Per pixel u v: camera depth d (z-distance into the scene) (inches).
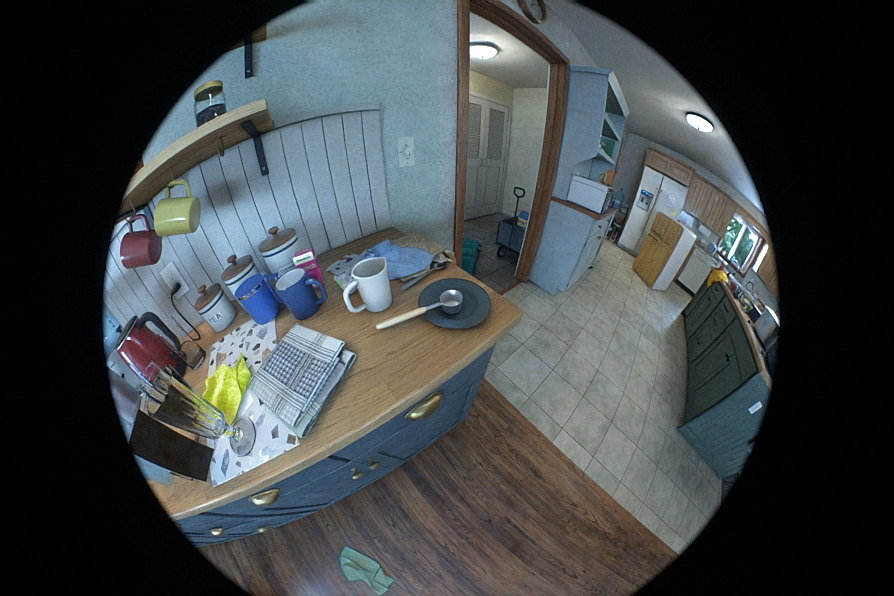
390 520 26.21
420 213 30.92
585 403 42.51
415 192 27.87
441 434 34.58
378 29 7.29
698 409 23.94
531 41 14.68
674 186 56.64
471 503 29.18
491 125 87.04
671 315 64.61
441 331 14.88
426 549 21.98
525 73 48.36
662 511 14.47
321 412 10.27
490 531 24.45
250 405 9.58
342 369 11.68
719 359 23.04
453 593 14.06
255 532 13.40
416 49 11.54
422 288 18.36
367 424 10.11
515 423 41.15
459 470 34.37
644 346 53.26
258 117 6.40
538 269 73.06
